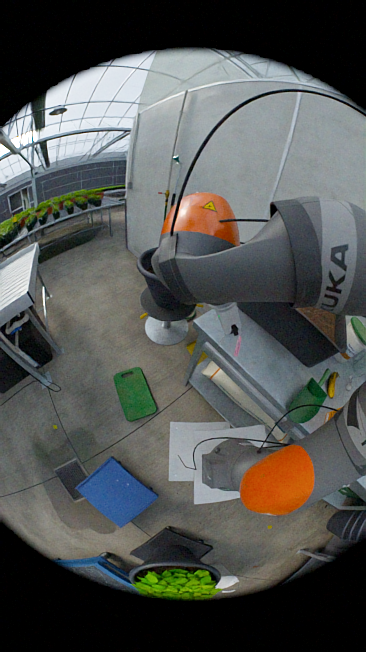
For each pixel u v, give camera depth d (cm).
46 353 105.2
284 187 60.8
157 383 126.0
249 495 15.7
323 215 8.2
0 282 69.3
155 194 141.6
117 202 254.0
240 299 18.0
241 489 18.5
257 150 54.0
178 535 37.8
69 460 65.9
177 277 18.7
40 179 397.6
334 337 52.6
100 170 689.7
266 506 12.0
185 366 140.4
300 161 42.2
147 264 115.5
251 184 74.1
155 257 19.8
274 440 86.6
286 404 46.5
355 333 50.9
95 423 93.2
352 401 12.6
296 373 55.4
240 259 13.9
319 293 11.6
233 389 96.5
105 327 150.6
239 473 30.3
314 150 30.6
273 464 17.5
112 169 745.5
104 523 36.9
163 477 78.0
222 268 15.2
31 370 80.1
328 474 8.8
